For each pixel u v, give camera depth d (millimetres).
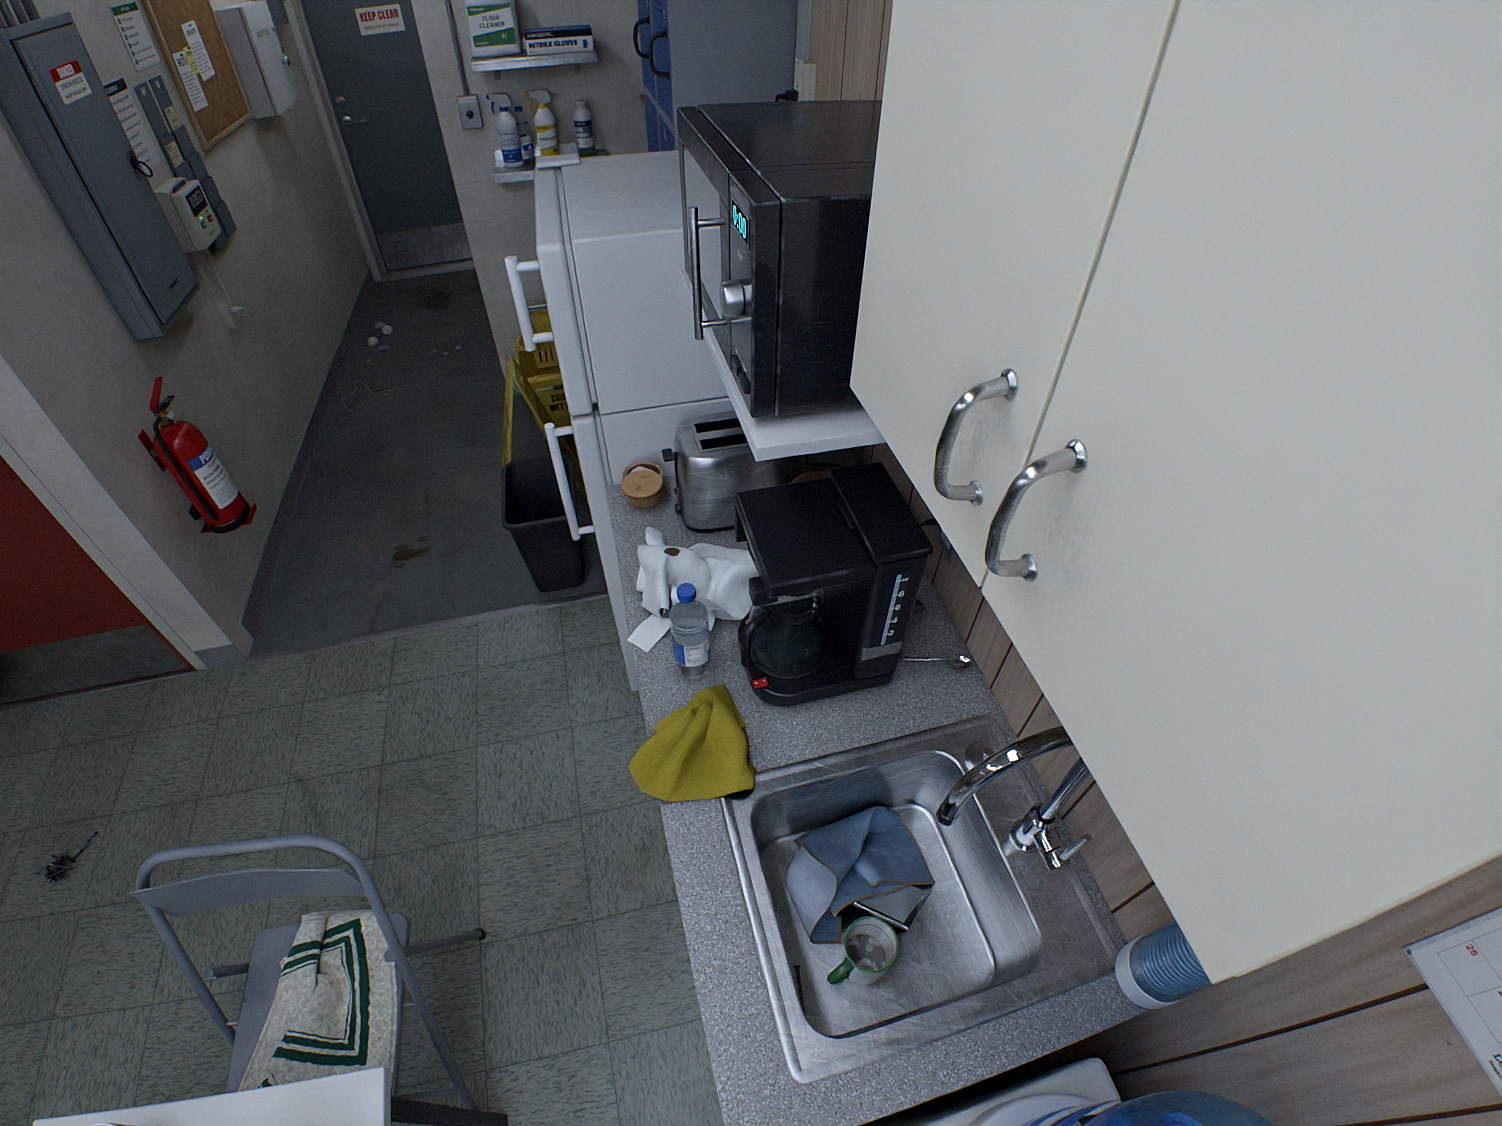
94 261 1648
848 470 1035
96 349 1664
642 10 1692
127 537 1767
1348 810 258
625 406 1409
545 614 2427
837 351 806
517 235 2851
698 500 1347
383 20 3439
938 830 1165
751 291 726
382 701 2157
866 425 869
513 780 1989
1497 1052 411
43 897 1641
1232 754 319
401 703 2155
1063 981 845
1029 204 394
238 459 2389
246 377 2523
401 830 1866
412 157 4017
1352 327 225
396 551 2626
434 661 2273
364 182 4033
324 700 2149
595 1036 1536
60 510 1639
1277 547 277
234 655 2205
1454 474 200
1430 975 465
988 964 1015
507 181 2496
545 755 2050
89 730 2019
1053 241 381
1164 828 377
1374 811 246
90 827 1795
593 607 2454
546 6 2264
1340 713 257
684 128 928
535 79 2433
